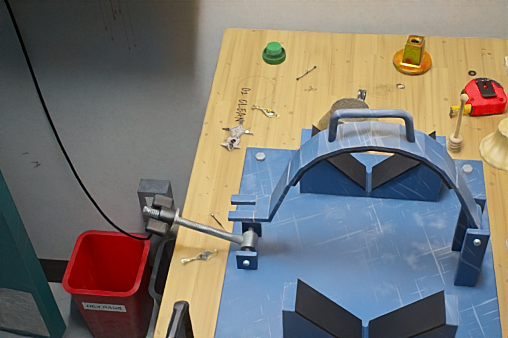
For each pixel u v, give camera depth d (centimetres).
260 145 122.0
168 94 159.6
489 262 104.2
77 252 191.4
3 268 181.5
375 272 103.7
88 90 161.4
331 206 111.6
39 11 147.5
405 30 141.2
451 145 118.5
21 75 160.4
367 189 111.9
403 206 111.1
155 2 142.8
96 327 197.9
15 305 193.7
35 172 183.2
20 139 175.2
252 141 122.6
